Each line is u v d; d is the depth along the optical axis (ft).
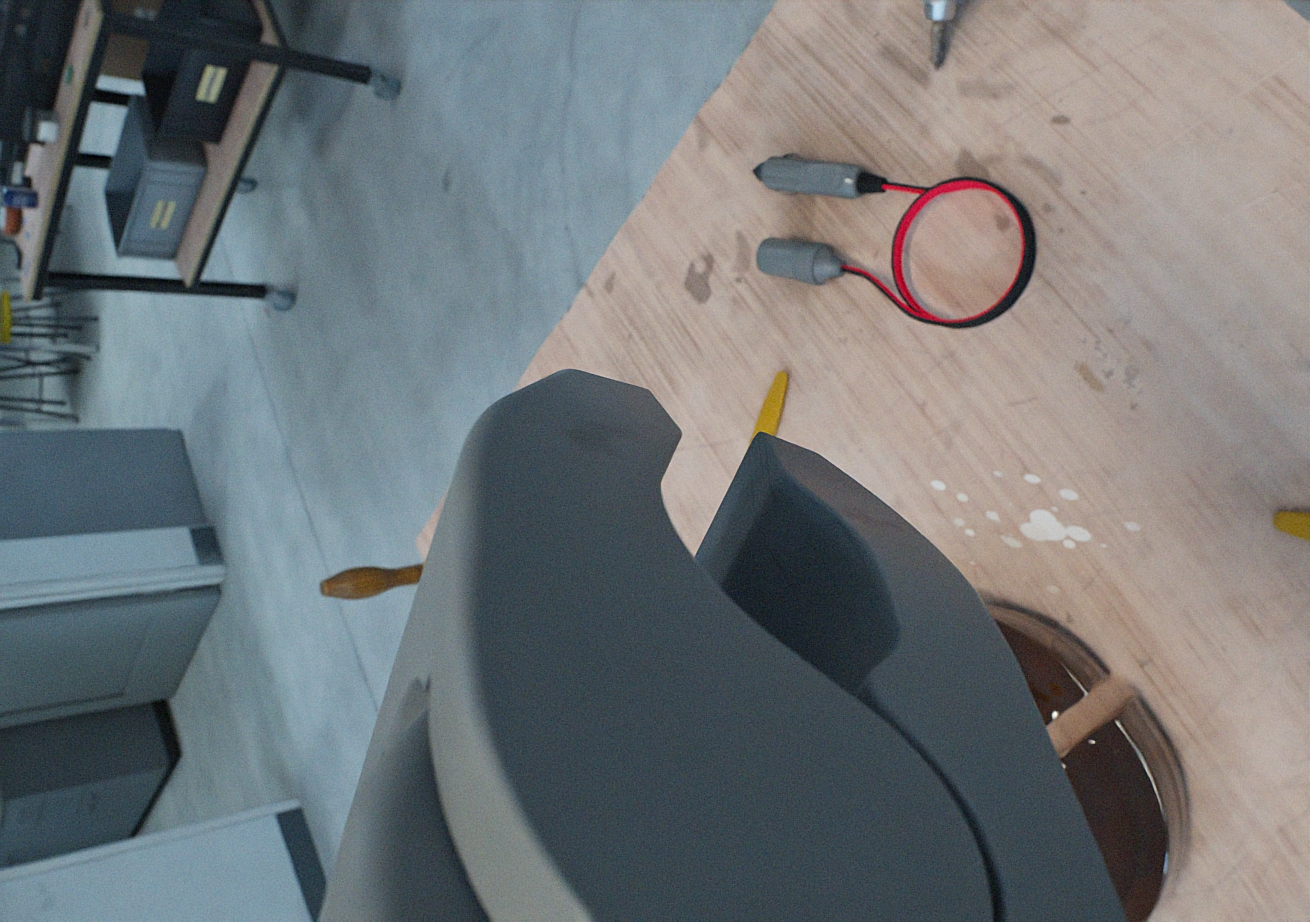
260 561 10.545
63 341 17.189
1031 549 1.599
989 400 1.640
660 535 0.348
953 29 1.634
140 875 8.790
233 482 11.007
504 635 0.272
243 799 11.512
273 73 7.174
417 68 7.765
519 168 6.838
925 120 1.690
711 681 0.289
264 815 9.893
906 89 1.712
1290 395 1.292
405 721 0.358
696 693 0.282
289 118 9.563
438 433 7.754
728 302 2.049
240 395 10.725
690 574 0.334
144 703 13.244
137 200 8.034
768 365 1.983
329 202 8.959
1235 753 1.365
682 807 0.242
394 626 8.442
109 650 11.358
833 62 1.820
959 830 0.272
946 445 1.705
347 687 9.184
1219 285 1.354
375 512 8.567
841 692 0.309
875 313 1.794
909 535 0.450
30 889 8.108
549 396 0.447
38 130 6.550
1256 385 1.326
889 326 1.774
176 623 11.514
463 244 7.379
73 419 16.365
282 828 9.930
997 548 1.644
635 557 0.330
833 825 0.256
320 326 9.182
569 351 2.427
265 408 10.222
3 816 11.783
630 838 0.227
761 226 1.974
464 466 0.348
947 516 1.711
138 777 12.764
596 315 2.348
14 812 11.835
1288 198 1.272
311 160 9.214
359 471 8.743
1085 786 1.417
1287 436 1.298
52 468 10.839
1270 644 1.326
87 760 12.302
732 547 0.521
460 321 7.454
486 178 7.129
